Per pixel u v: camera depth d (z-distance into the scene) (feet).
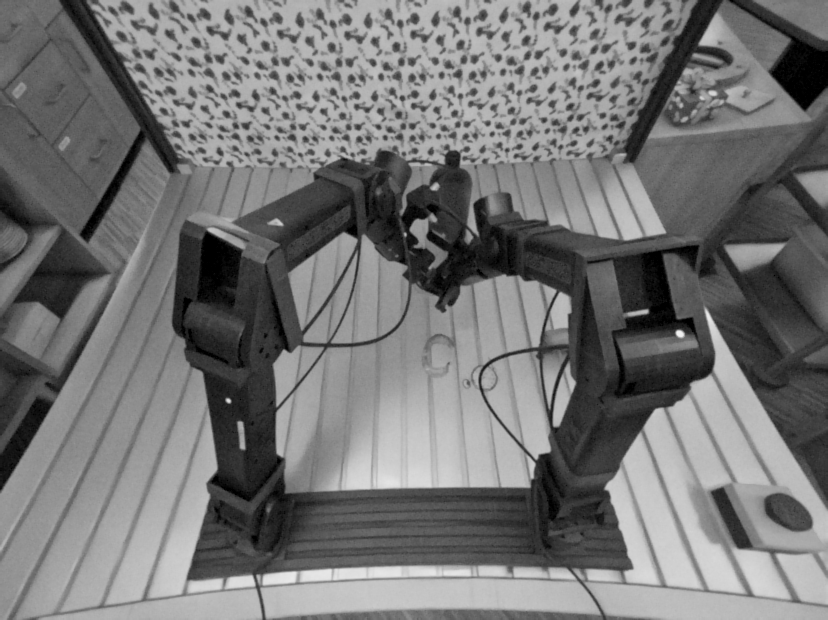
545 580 2.038
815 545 1.983
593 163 3.716
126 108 7.762
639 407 1.180
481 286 2.986
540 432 2.398
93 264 5.879
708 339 1.113
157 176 7.783
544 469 1.739
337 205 1.527
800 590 2.051
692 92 3.885
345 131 3.478
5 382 4.816
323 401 2.558
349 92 3.235
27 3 6.205
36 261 5.043
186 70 3.144
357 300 2.982
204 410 2.512
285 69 3.115
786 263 5.132
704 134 3.908
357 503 2.117
